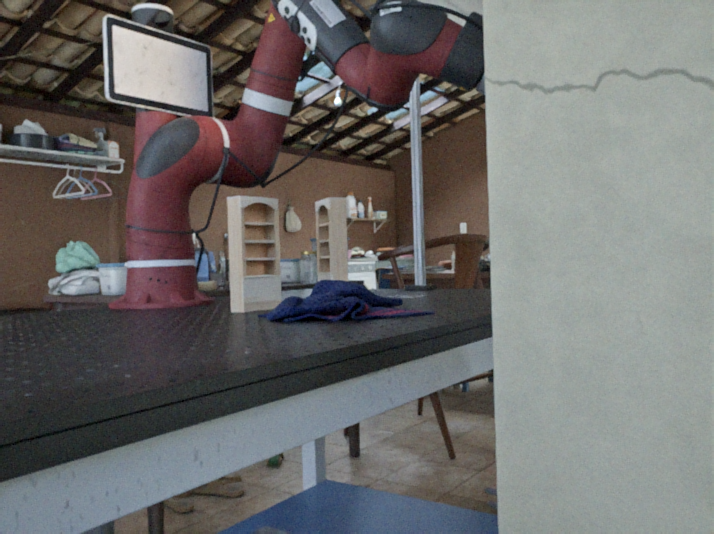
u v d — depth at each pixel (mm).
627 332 547
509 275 608
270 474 2643
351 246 7718
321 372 577
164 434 447
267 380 519
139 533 2100
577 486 576
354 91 1076
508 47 602
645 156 535
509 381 611
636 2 536
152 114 1288
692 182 515
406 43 929
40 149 4309
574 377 575
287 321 868
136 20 1293
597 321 562
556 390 585
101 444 396
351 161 7856
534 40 587
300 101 6112
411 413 3601
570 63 569
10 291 4460
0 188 4419
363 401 649
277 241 1135
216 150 1266
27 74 4571
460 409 3658
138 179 1237
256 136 1355
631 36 539
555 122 578
